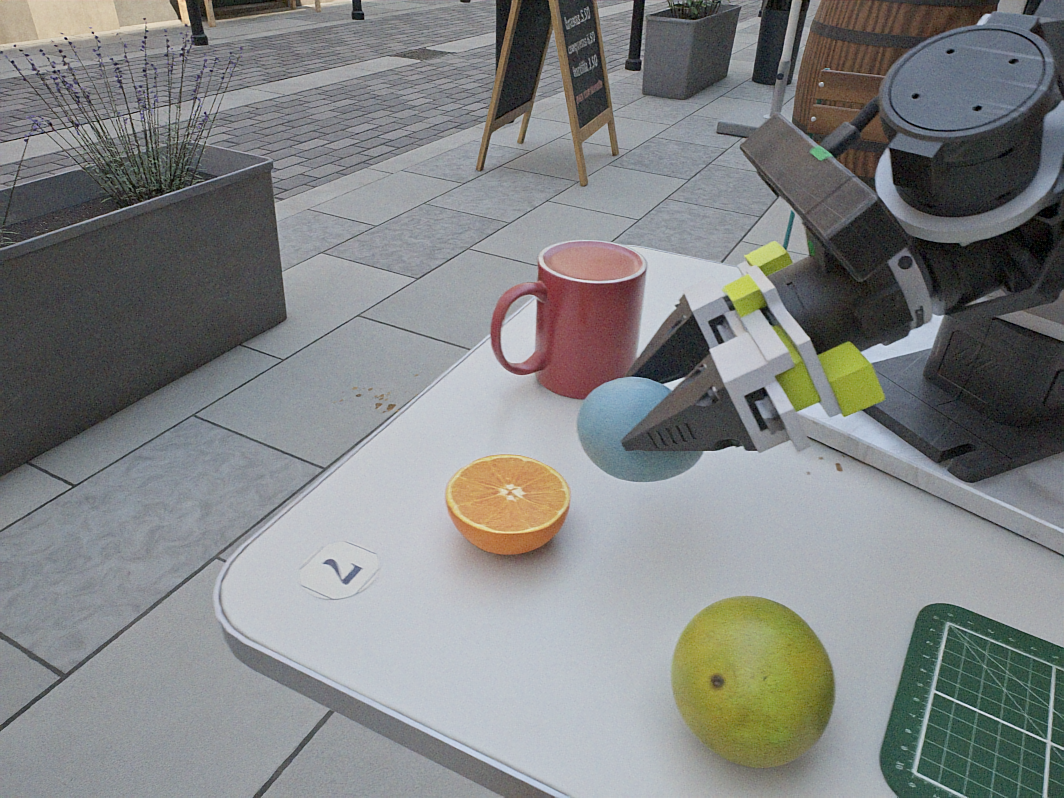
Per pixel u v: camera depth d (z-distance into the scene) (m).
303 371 2.006
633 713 0.361
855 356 0.352
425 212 3.023
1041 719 0.362
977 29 0.310
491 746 0.345
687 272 0.790
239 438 1.755
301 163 3.505
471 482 0.449
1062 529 0.453
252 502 1.576
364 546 0.446
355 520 0.465
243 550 0.444
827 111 1.117
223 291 1.996
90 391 1.742
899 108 0.309
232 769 1.100
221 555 1.449
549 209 3.096
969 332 0.530
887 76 0.319
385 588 0.421
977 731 0.356
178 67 5.214
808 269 0.383
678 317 0.453
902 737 0.352
